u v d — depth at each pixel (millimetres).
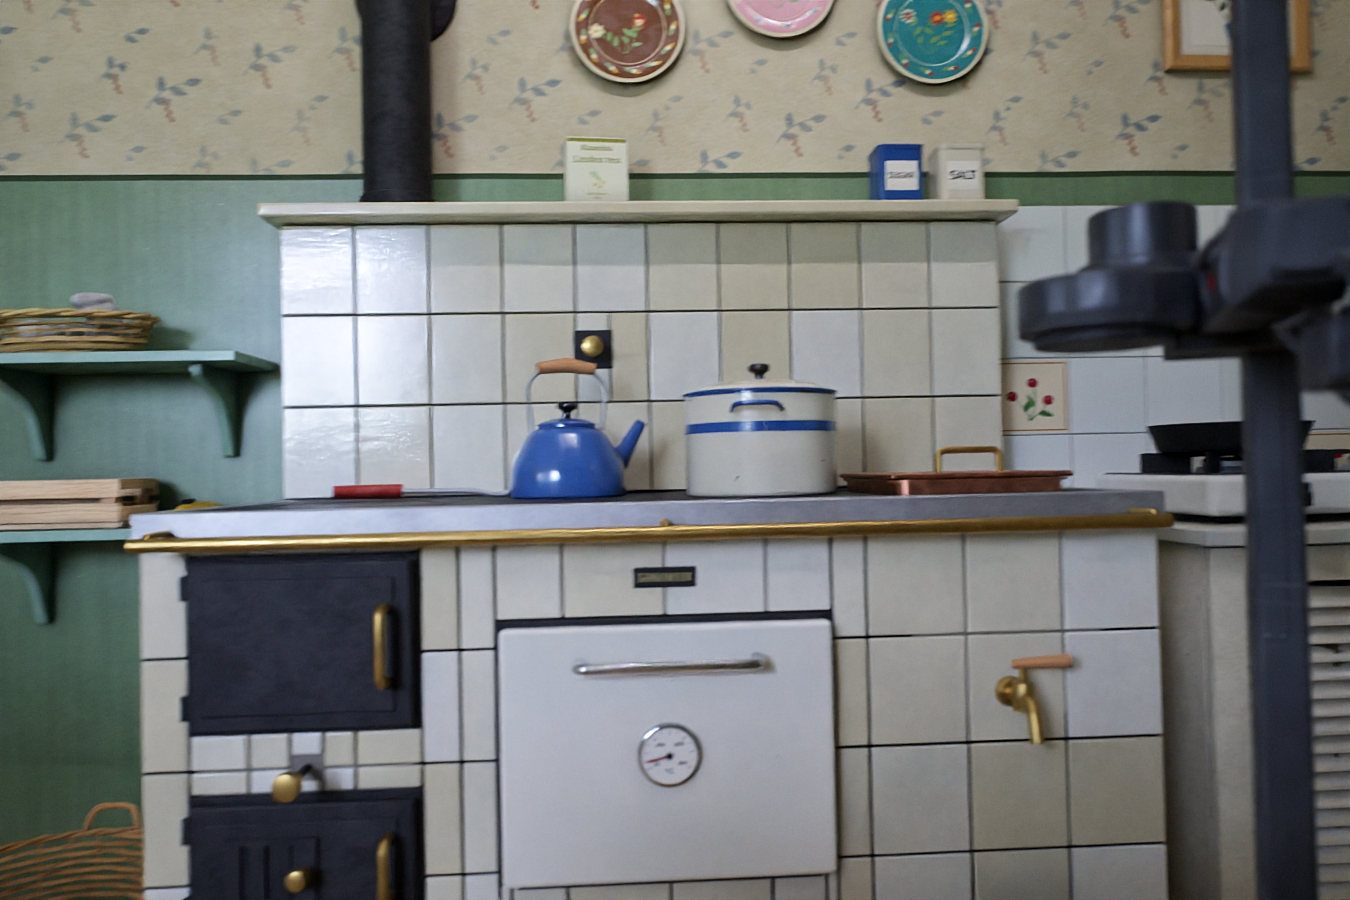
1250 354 795
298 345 1764
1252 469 794
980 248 1842
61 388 1869
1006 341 1972
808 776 1243
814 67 1968
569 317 1795
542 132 1933
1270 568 787
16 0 1879
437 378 1778
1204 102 2014
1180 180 2008
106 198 1881
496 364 1784
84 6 1886
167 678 1231
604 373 1796
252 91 1901
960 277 1839
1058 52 1998
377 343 1772
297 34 1909
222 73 1899
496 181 1926
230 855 1201
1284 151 787
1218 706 1414
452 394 1779
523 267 1791
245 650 1213
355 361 1773
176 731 1231
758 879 1269
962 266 1840
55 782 1853
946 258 1838
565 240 1796
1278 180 788
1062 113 1996
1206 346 770
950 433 1831
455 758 1250
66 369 1779
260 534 1230
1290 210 535
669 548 1271
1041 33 1997
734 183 1953
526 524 1250
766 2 1952
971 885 1287
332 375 1767
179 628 1233
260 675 1213
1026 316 772
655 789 1231
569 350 1793
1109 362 1984
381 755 1244
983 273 1842
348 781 1241
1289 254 535
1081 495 1294
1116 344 767
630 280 1803
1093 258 823
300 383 1763
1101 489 1414
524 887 1222
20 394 1771
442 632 1253
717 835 1234
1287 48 788
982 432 1835
